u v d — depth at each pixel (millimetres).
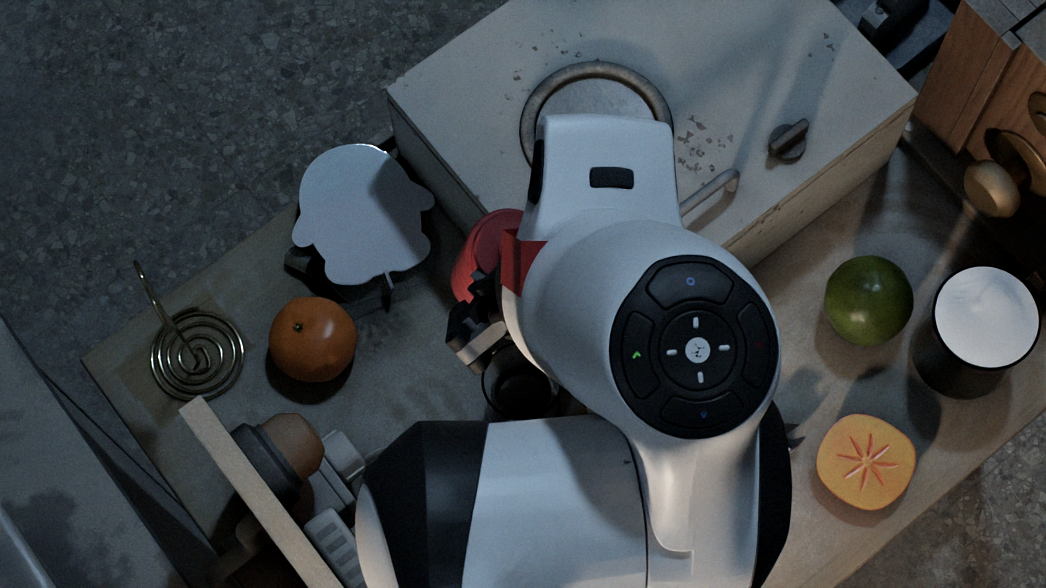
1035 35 1192
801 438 1295
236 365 1347
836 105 1268
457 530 673
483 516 678
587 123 792
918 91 1413
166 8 2318
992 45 1207
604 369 651
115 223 2211
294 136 2247
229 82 2276
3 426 1293
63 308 2173
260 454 1116
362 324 1356
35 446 1287
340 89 2268
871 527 1290
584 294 676
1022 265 1343
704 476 671
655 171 794
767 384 659
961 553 2037
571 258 713
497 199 1249
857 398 1325
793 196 1264
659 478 673
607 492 690
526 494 685
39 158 2246
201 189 2224
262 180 2226
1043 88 1206
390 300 1362
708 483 674
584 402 705
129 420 1334
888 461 1287
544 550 680
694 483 671
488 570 672
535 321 753
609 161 790
